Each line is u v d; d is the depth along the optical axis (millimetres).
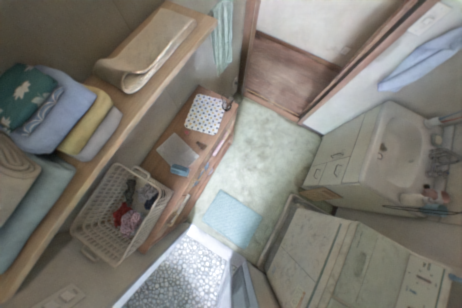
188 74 783
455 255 594
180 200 835
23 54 261
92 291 423
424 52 626
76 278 429
